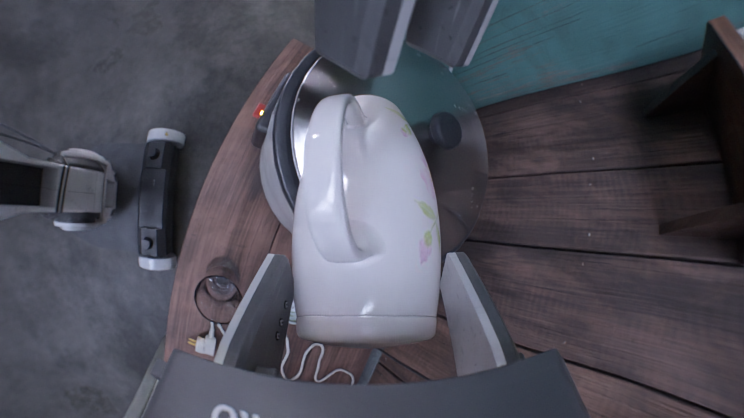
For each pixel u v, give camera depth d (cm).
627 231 20.4
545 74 37.0
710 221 9.1
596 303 21.5
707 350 7.7
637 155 20.5
